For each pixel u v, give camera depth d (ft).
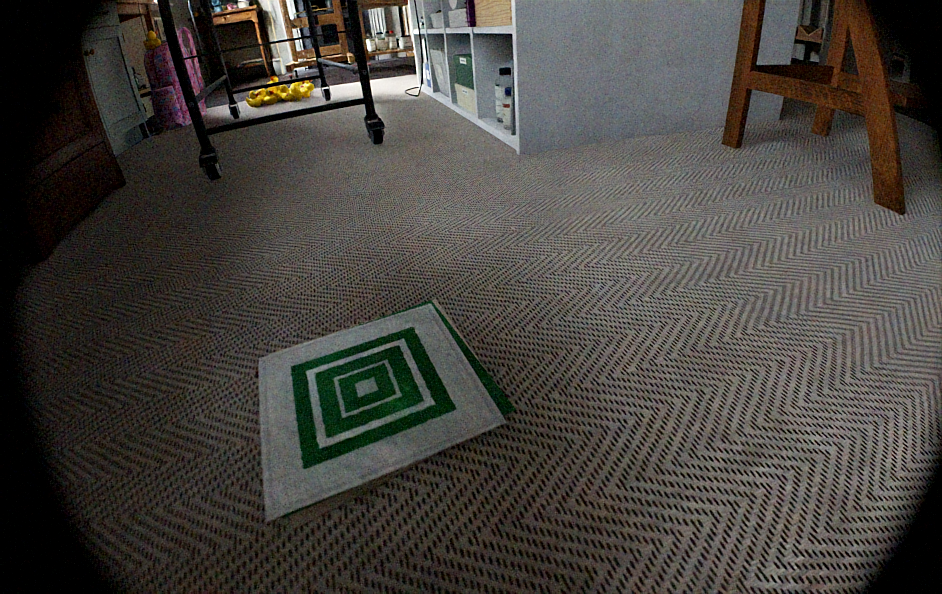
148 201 3.386
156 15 10.232
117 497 1.072
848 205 2.392
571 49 3.224
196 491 1.100
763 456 1.086
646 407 1.267
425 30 5.779
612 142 3.712
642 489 1.048
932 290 1.618
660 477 1.071
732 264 1.907
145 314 1.884
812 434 1.122
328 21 11.317
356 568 0.926
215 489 1.107
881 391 1.211
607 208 2.515
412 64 12.486
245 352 1.608
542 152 3.576
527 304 1.753
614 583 0.866
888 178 2.275
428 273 2.018
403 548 0.964
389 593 0.878
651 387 1.332
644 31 3.324
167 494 1.090
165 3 2.904
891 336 1.414
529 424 1.247
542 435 1.211
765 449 1.103
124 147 5.693
